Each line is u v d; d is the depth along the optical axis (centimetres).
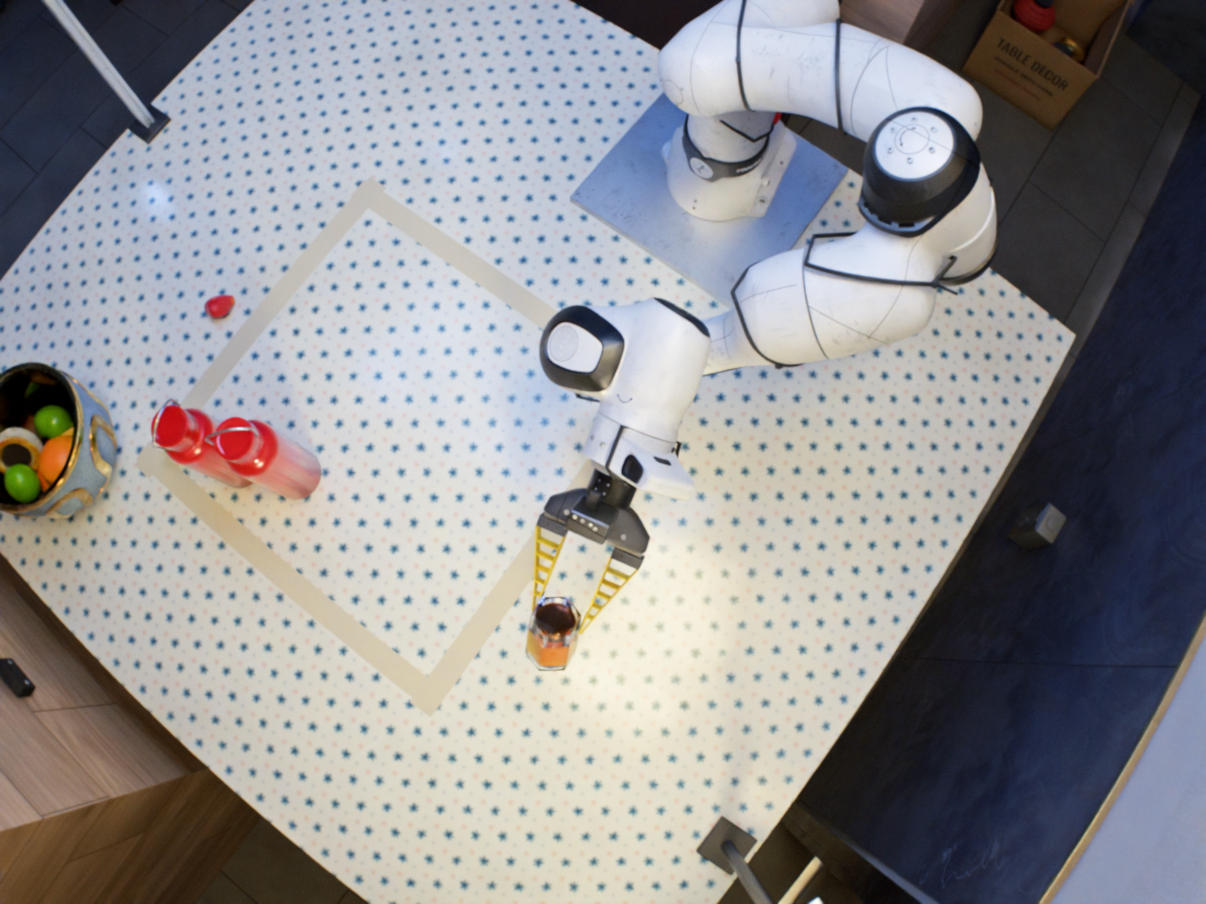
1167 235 191.0
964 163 63.4
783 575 111.8
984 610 161.0
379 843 103.5
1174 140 225.6
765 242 120.0
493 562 111.6
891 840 128.0
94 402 103.7
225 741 105.7
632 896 102.7
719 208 118.0
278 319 118.2
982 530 195.0
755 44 81.1
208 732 105.9
